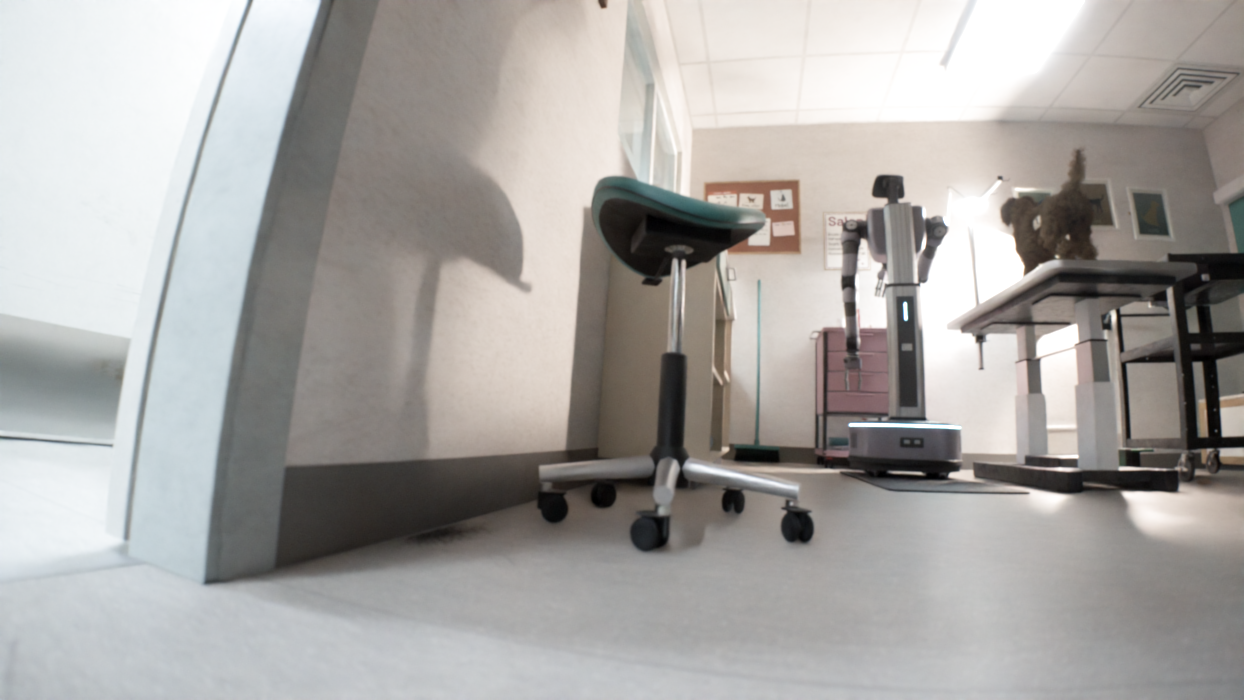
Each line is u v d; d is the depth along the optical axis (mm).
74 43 1101
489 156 975
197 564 433
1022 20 2543
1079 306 1952
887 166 3673
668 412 1010
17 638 253
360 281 653
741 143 3967
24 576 338
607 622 467
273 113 528
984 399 3212
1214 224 3016
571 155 1416
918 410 2311
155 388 490
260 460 498
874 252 2662
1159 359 2491
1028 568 670
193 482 452
